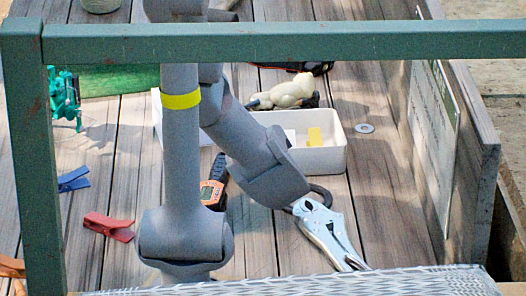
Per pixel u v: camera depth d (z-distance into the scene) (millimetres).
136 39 894
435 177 1708
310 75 2085
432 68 1717
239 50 903
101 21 2419
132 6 2487
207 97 1610
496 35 907
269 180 1738
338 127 1962
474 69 1837
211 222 1535
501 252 1596
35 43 887
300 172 1745
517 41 910
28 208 961
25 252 982
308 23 912
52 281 998
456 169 1579
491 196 1459
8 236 1768
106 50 898
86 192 1872
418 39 906
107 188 1883
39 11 2460
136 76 2206
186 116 1450
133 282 1675
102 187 1885
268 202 1768
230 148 1692
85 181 1894
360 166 1946
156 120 2020
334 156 1903
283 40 901
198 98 1450
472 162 1483
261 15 2452
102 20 2424
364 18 2443
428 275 889
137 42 895
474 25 912
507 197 1538
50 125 941
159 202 1850
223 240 1539
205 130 1672
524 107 1734
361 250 1747
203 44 899
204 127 1666
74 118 2075
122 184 1894
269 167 1727
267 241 1762
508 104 1759
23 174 944
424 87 1782
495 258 1620
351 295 857
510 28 908
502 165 1603
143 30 899
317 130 1985
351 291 862
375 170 1936
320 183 1902
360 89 2177
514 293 1041
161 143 1991
